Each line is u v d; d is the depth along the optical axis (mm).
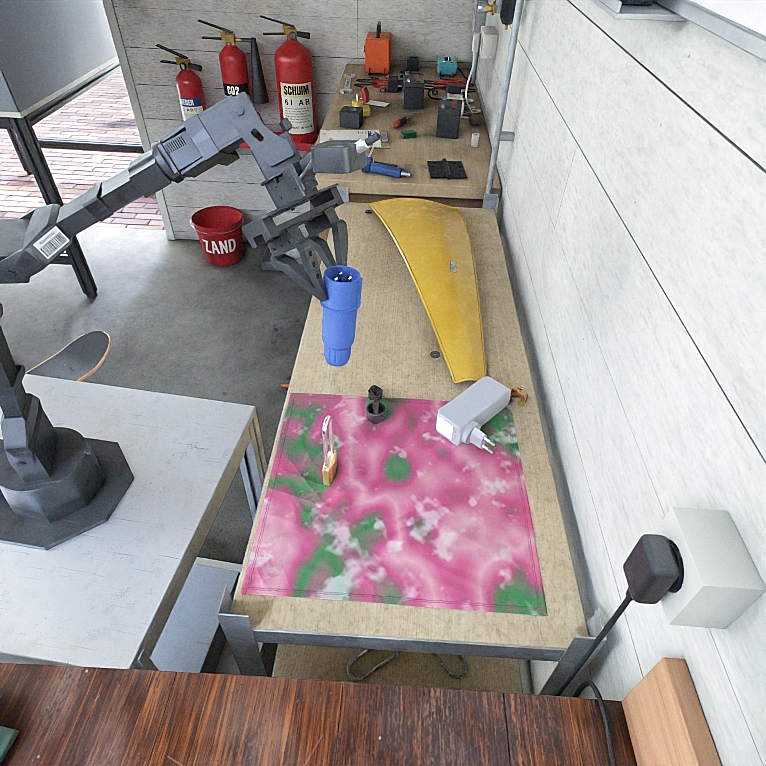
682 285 518
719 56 481
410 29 2305
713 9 476
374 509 765
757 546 396
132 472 911
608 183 719
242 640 658
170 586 776
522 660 1024
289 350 2355
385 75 2271
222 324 2478
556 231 946
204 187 2820
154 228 3122
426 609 663
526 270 1154
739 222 437
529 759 521
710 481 457
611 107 725
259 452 1102
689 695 460
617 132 699
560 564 712
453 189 1493
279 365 2282
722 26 453
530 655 649
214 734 529
